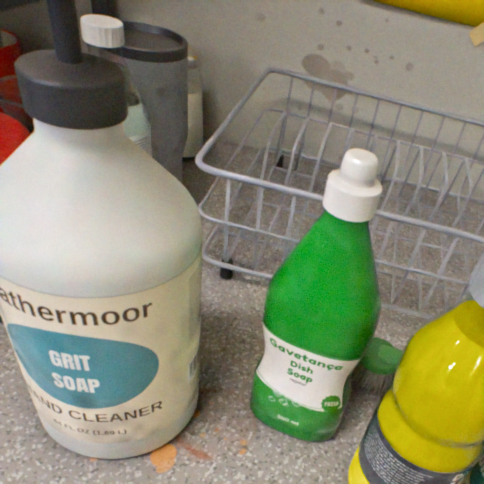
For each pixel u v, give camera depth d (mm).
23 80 207
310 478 374
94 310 249
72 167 228
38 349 272
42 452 348
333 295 292
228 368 435
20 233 228
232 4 625
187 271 274
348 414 425
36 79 204
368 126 711
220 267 532
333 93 685
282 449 387
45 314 249
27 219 228
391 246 628
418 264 569
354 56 650
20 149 238
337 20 623
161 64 457
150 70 457
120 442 336
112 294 245
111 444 337
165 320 280
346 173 252
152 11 641
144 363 291
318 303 297
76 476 341
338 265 280
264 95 697
